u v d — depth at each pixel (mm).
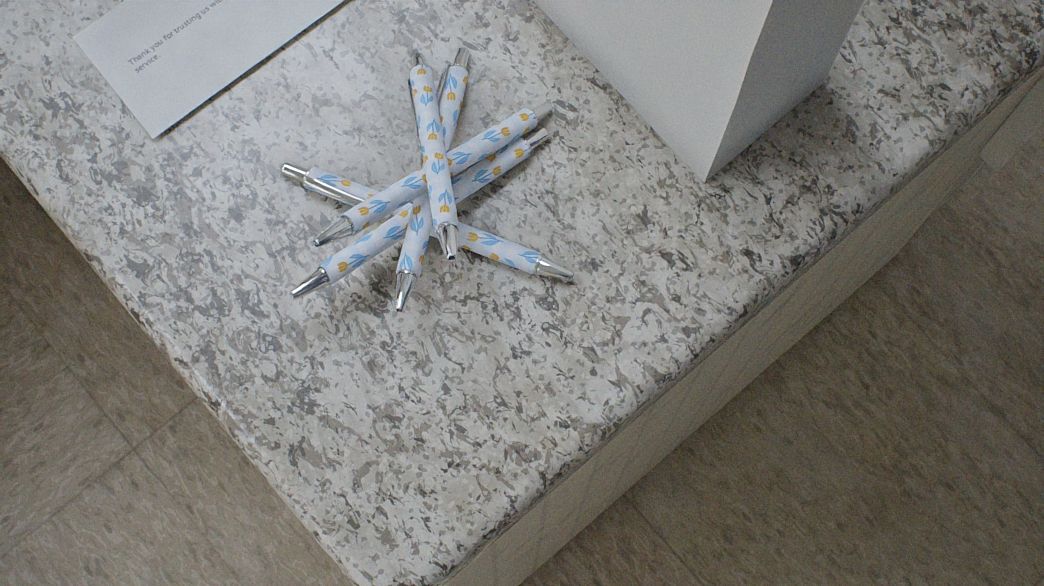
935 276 1520
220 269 731
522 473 708
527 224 737
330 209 739
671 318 726
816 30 659
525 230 737
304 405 716
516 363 721
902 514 1462
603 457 1030
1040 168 1547
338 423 714
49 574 1447
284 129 749
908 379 1494
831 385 1493
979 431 1482
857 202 741
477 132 749
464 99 753
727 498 1466
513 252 723
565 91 754
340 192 729
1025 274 1520
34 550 1452
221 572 1447
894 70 757
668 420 1164
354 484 707
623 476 1291
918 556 1453
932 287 1517
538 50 759
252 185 742
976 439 1480
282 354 721
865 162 745
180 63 755
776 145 747
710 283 730
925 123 750
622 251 734
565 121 750
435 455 710
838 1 642
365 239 710
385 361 721
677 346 723
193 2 765
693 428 1434
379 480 707
